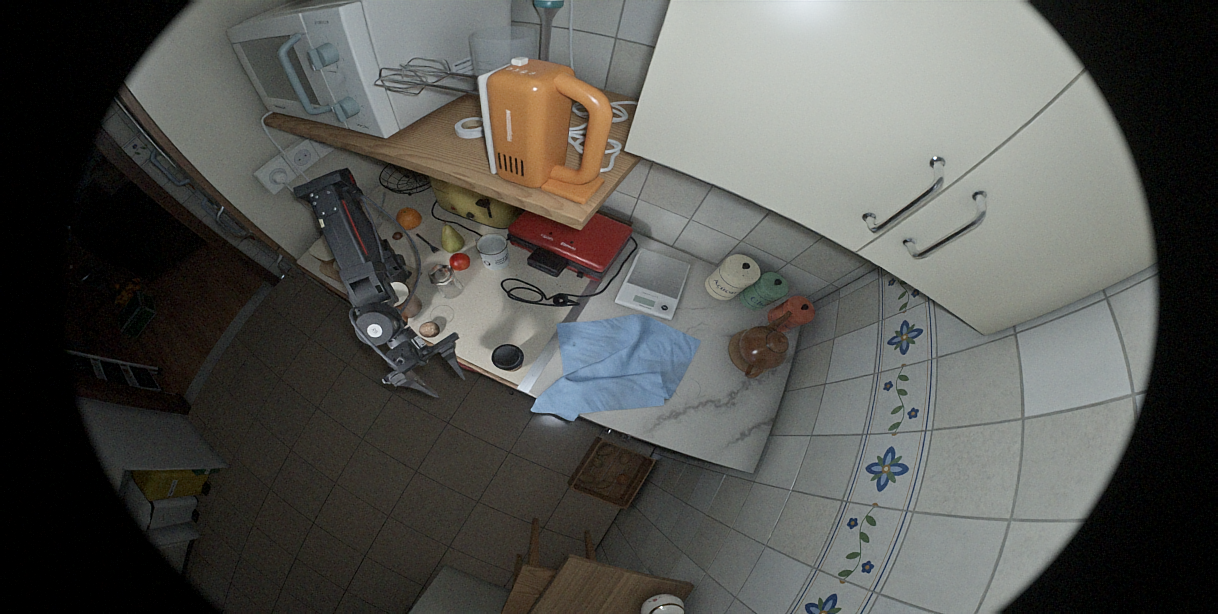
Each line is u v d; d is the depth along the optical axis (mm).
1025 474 164
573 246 809
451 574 975
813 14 144
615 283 892
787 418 736
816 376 728
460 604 768
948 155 183
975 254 242
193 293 1357
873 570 253
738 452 716
